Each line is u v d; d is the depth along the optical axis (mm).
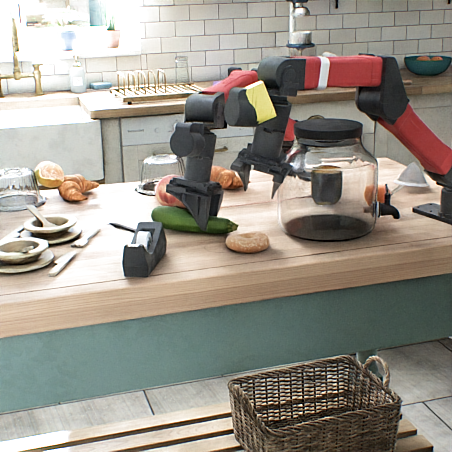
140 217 1882
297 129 1679
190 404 2838
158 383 1609
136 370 1586
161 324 1573
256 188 2102
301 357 1691
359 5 4207
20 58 3763
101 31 4091
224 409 2401
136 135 3441
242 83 1835
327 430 2032
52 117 3693
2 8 3901
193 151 1659
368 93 1616
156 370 1599
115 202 2007
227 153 3597
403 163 3888
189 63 4032
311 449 2044
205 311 1593
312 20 4156
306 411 2380
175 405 2834
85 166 3375
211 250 1653
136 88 3704
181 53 4006
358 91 1637
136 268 1510
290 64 1464
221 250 1651
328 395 2473
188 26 3977
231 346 1634
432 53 4413
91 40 4097
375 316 1716
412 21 4322
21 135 3259
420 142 1676
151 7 3897
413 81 3902
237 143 3589
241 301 1550
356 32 4247
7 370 1507
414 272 1649
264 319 1638
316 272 1581
